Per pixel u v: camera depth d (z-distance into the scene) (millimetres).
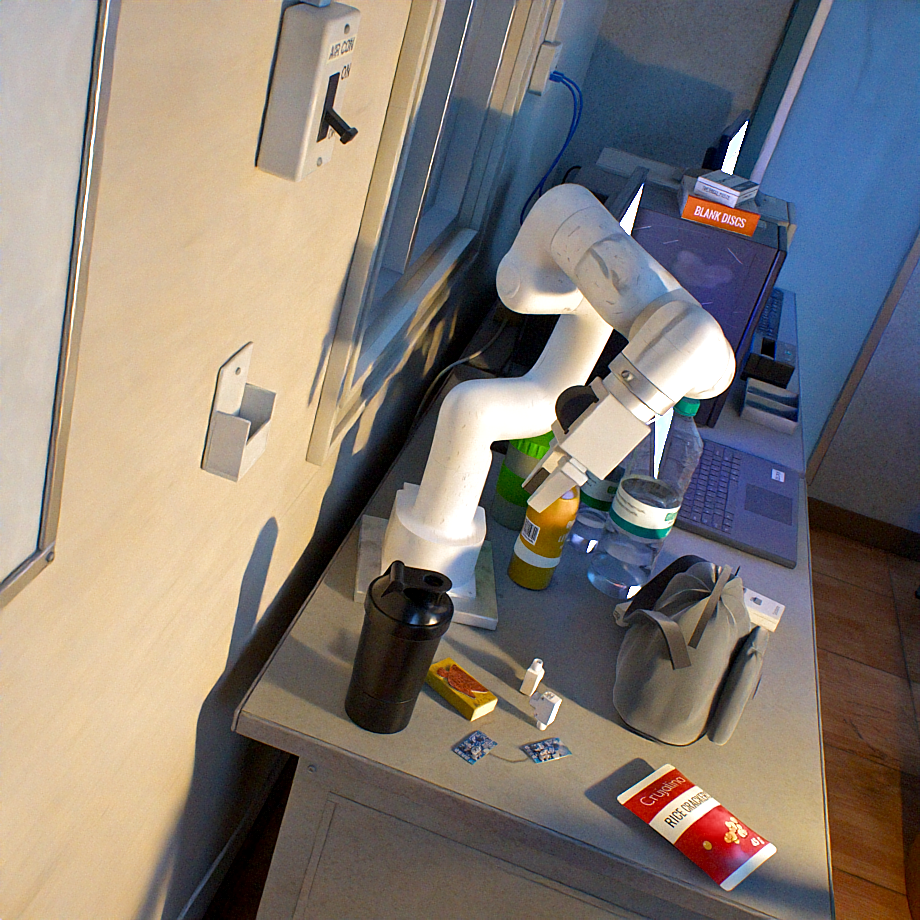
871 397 3574
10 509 679
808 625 1814
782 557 1941
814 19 3213
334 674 1462
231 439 1037
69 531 813
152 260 792
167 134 748
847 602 3428
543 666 1573
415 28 1231
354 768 1358
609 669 1602
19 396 642
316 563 1819
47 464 707
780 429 2411
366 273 1354
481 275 2618
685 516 1978
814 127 3353
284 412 1290
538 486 1327
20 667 813
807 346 3605
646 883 1316
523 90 2103
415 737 1400
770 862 1364
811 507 3754
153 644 1106
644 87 3381
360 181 1269
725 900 1300
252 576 1415
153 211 767
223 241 914
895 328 3474
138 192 735
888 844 2595
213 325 959
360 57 1109
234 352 1039
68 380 683
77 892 1149
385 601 1317
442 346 2387
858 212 3414
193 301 895
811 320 3571
